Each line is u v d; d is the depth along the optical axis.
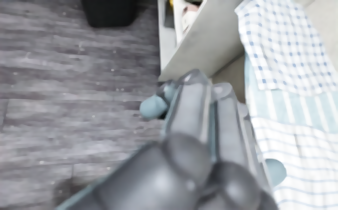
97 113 1.052
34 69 1.014
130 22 1.259
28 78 0.991
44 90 0.999
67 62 1.080
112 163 1.002
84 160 0.963
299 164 0.325
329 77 0.428
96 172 0.965
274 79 0.366
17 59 1.000
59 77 1.042
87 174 0.949
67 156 0.944
